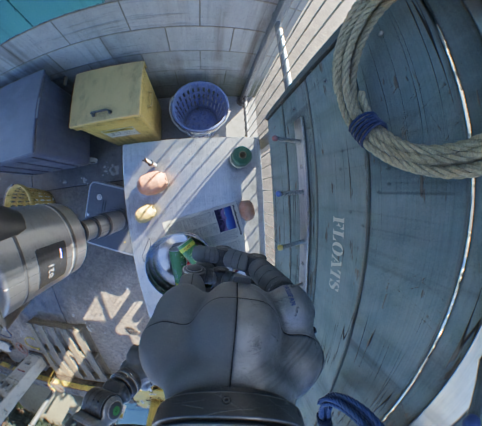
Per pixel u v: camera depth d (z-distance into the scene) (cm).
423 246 15.3
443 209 12.7
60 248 43.4
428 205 14.6
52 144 70.8
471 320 7.9
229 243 74.0
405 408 11.1
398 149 13.1
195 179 68.9
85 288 136.4
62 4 19.2
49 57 51.3
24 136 52.7
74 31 44.7
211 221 71.6
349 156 27.5
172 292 12.5
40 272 33.2
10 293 21.5
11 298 21.7
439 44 8.2
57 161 83.3
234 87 136.2
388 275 20.5
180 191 68.0
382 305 20.9
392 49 14.0
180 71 105.4
